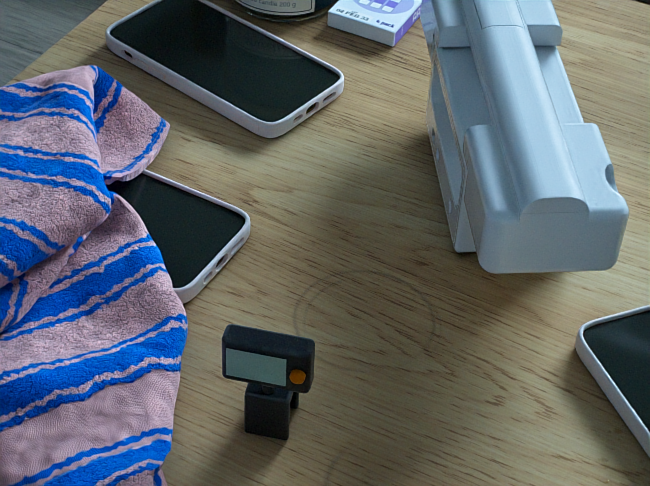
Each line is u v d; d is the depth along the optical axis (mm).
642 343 697
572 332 715
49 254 681
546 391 684
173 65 860
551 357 702
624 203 668
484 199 670
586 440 662
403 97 862
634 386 675
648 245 768
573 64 896
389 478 640
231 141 822
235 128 832
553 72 776
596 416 673
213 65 862
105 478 605
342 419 665
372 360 695
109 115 797
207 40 882
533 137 684
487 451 654
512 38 748
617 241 674
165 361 659
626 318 710
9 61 1598
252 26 894
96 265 703
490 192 670
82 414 634
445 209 775
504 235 664
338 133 832
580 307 729
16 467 613
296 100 838
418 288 735
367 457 649
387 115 848
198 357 692
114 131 794
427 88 870
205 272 721
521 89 713
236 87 846
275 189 791
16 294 674
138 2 930
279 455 648
